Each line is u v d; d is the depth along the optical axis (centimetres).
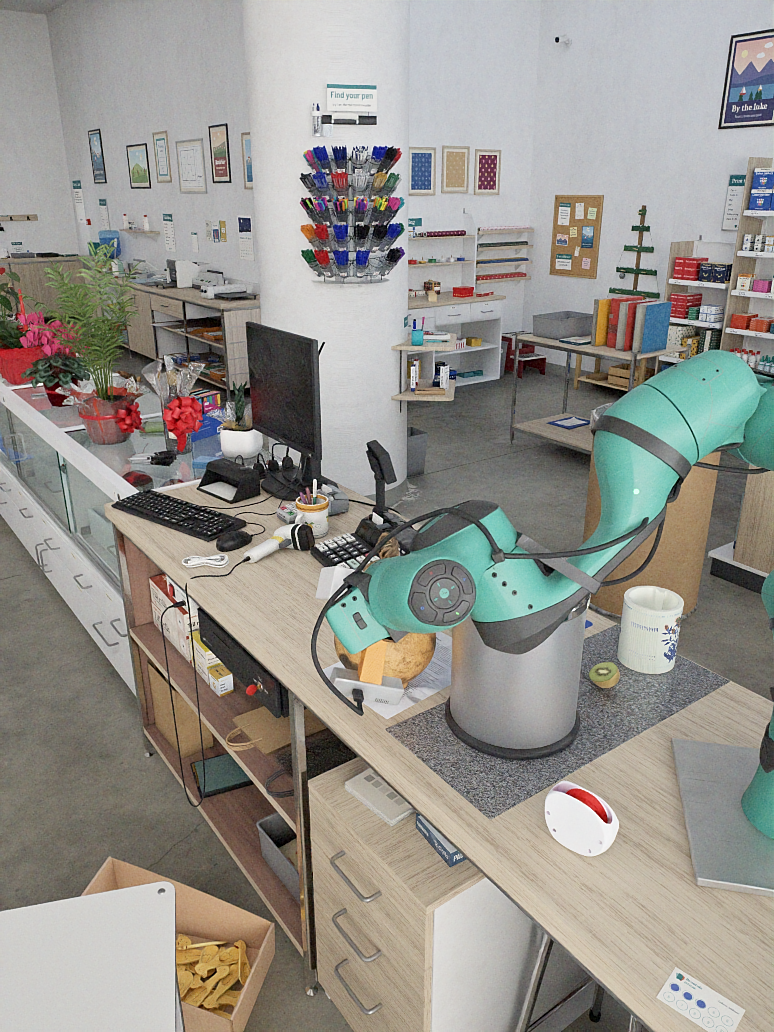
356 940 170.4
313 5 394.0
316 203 406.3
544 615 88.1
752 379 88.3
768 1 610.6
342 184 401.7
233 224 821.0
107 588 302.5
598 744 139.3
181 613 237.9
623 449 87.8
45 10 1115.4
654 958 100.7
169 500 245.2
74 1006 103.0
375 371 469.5
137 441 343.9
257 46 414.5
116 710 307.8
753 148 644.2
